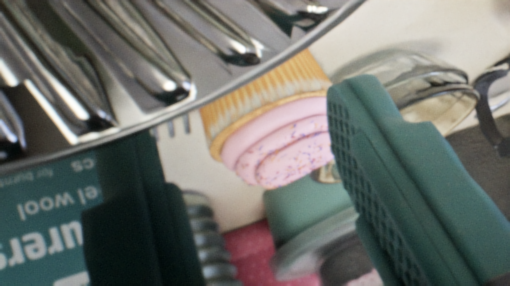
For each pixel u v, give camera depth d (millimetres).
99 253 123
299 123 317
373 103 161
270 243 609
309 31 135
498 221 131
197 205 448
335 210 499
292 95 318
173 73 135
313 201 504
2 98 124
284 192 515
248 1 134
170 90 135
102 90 132
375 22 368
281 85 320
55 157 129
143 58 132
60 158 130
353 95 164
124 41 131
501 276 119
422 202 136
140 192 135
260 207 568
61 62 128
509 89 609
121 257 122
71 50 129
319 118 324
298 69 329
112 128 133
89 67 131
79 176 327
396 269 150
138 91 134
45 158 128
